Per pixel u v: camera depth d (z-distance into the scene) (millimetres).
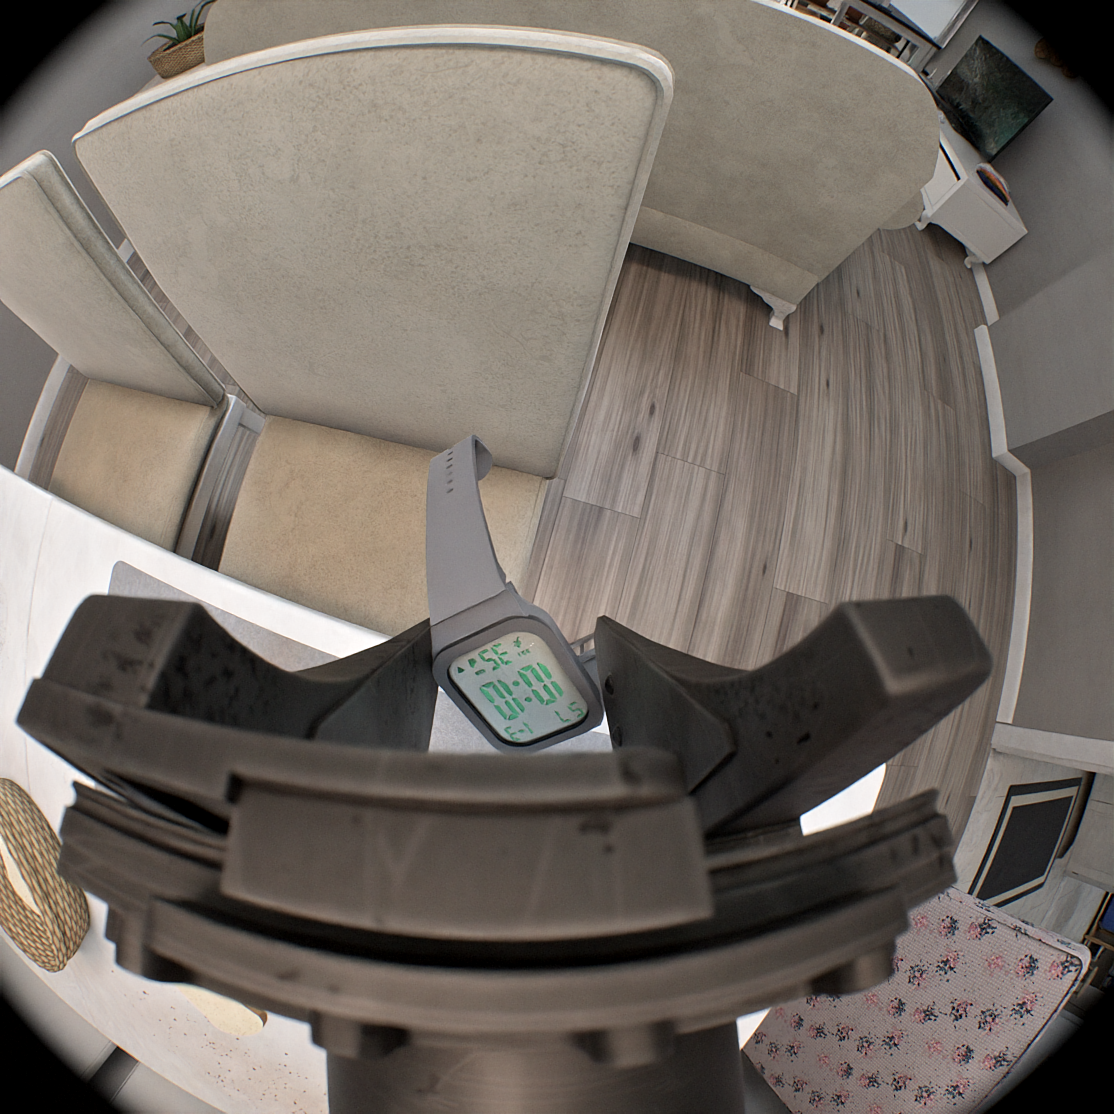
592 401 1125
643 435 1124
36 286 264
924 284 1334
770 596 1099
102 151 131
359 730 70
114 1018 174
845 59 326
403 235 253
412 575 583
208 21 283
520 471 617
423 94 151
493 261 271
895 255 1338
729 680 59
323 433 603
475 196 219
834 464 1163
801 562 1117
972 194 1002
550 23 430
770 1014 449
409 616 577
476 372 405
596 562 1076
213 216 226
